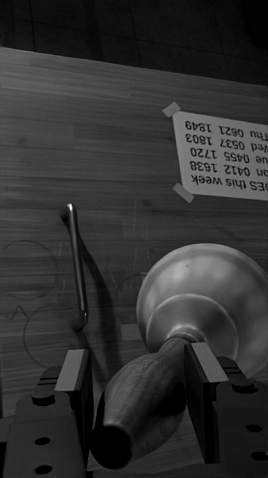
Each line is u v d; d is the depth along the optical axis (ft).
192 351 0.475
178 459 1.972
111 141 2.404
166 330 0.741
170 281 0.857
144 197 2.360
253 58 7.753
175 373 0.520
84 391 0.423
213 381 0.395
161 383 0.484
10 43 6.097
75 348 1.975
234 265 0.861
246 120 2.813
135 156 2.426
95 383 1.955
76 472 0.236
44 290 2.012
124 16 7.012
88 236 2.174
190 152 2.567
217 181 2.566
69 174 2.249
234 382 0.369
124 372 0.498
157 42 7.077
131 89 2.571
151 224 2.320
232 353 0.731
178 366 0.546
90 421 0.466
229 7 7.983
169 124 2.584
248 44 7.830
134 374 0.488
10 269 1.990
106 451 0.423
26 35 6.237
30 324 1.941
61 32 6.471
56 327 1.976
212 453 0.398
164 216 2.364
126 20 6.999
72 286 2.063
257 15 7.768
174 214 2.391
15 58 2.365
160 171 2.452
